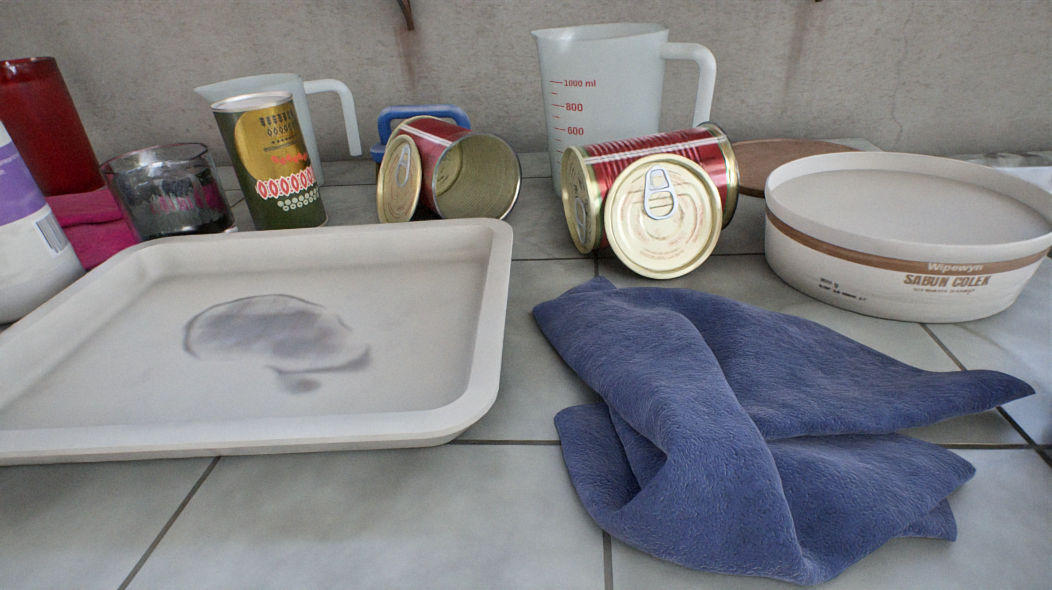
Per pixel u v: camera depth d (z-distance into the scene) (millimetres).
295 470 274
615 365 280
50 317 367
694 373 258
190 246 455
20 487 277
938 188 410
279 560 232
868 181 431
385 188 535
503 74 670
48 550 244
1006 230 346
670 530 205
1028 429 264
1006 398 261
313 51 673
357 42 664
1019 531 220
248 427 259
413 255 454
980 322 337
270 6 650
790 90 655
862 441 257
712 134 421
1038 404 277
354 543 236
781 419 255
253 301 414
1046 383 289
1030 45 612
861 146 634
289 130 485
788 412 258
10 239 397
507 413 298
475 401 264
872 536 208
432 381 319
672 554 207
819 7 608
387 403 306
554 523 238
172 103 721
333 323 380
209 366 347
